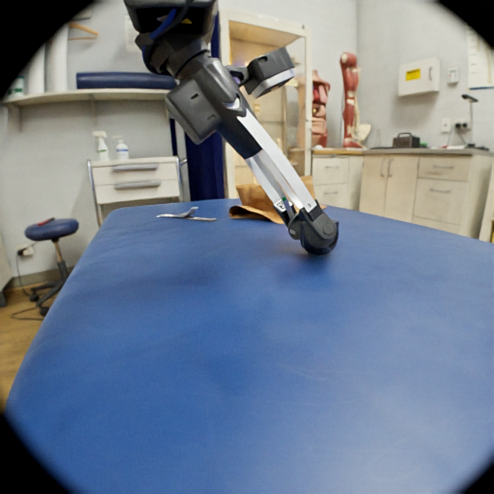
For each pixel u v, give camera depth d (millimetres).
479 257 335
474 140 1878
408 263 321
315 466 104
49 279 1904
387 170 2099
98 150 1717
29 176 1668
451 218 1719
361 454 108
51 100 1548
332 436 117
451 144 2045
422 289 254
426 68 1980
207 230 501
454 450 103
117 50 1698
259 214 615
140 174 1650
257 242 416
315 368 161
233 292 258
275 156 261
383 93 2494
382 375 152
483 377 143
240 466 105
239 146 277
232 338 191
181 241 433
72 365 163
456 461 98
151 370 161
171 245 414
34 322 1396
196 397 141
